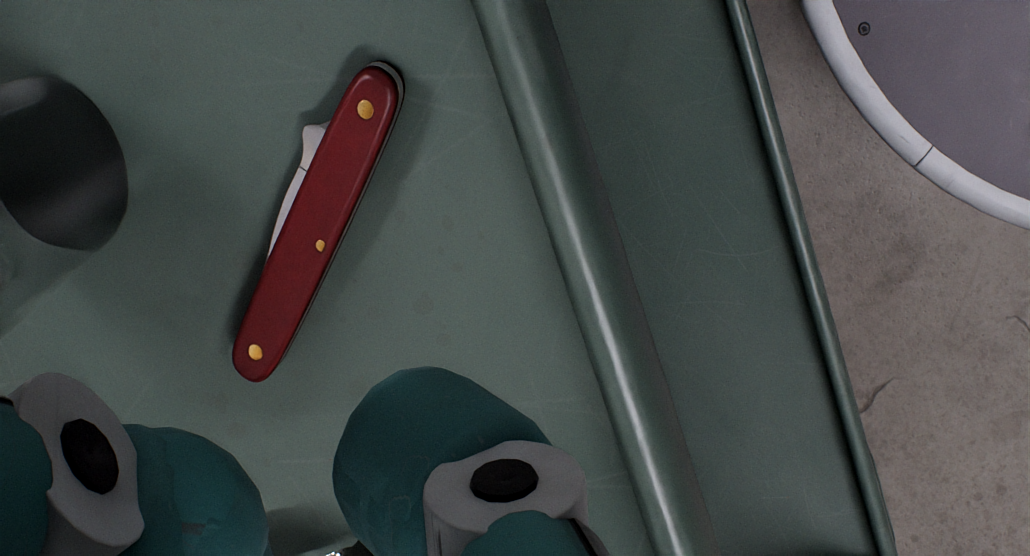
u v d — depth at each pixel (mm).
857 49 836
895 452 1186
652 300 968
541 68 299
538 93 299
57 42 356
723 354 970
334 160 336
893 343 1150
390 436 106
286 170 354
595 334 315
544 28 311
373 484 105
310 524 393
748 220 930
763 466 995
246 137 353
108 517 89
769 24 1079
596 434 360
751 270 942
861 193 1110
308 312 368
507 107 303
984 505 1184
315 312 367
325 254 346
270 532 398
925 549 1213
